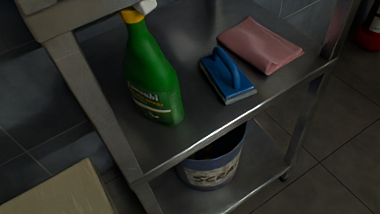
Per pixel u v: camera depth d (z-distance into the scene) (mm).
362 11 1470
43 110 797
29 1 214
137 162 435
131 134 518
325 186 1027
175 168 881
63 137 901
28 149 856
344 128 1166
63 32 241
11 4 590
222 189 913
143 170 471
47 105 794
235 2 747
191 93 566
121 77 613
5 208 304
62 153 944
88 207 296
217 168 772
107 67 637
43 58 701
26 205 304
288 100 1283
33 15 220
